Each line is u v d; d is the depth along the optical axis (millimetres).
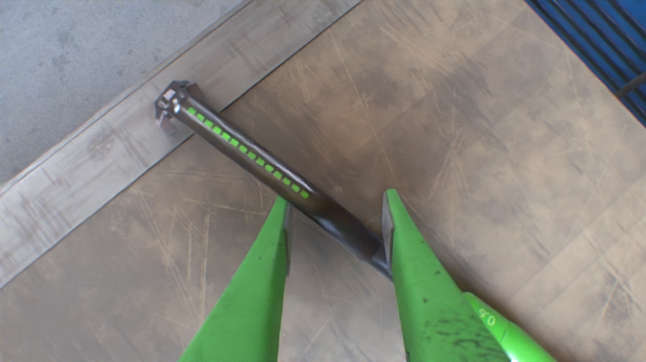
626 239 220
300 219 217
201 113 196
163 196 217
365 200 219
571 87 230
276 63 227
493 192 221
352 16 232
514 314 214
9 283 210
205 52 227
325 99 226
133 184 218
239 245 215
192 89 209
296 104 225
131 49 1149
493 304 214
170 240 215
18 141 1110
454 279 215
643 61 764
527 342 193
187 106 196
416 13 233
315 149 222
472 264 216
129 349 207
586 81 231
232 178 219
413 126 225
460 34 232
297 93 226
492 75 230
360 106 226
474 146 224
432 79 229
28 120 1117
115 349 207
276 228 177
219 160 220
